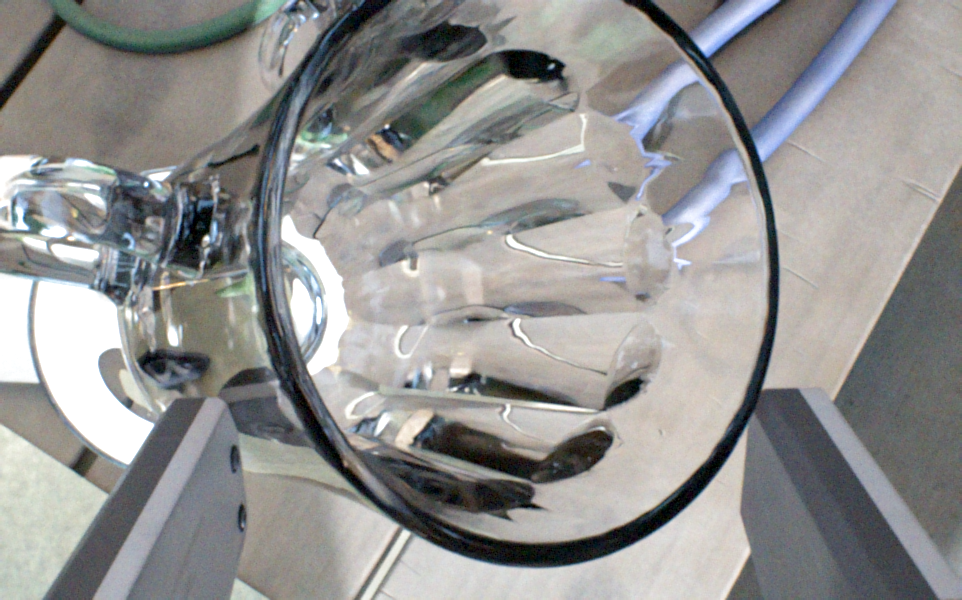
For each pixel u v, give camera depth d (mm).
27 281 402
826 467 124
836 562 109
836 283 472
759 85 493
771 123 473
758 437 140
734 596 1275
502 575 445
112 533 114
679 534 448
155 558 112
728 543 448
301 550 447
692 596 443
